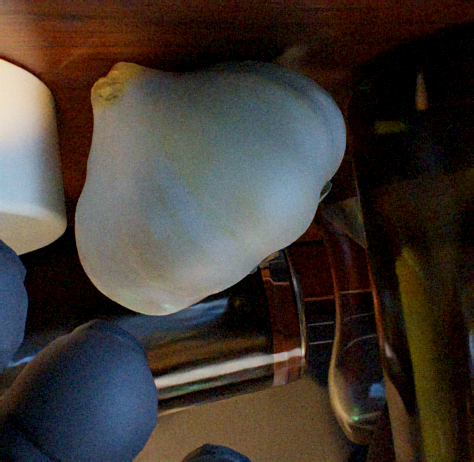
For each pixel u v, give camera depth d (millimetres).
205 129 125
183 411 395
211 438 397
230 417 402
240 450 400
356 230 220
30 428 78
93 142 139
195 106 129
